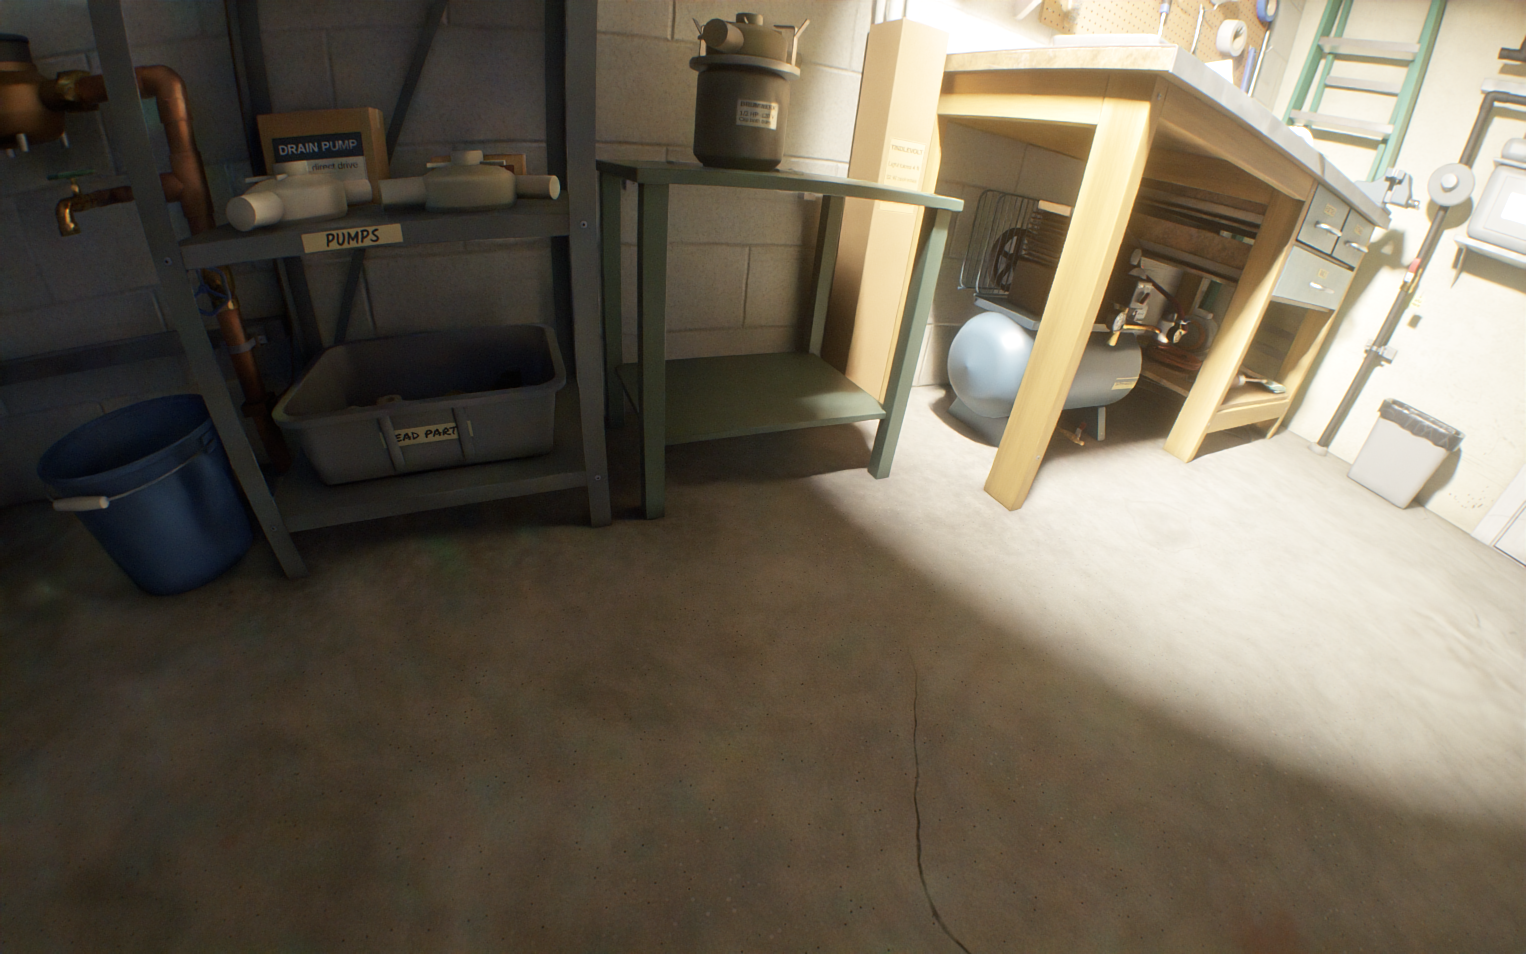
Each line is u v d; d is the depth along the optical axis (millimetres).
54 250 600
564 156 929
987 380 1229
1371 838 502
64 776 404
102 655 543
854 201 1171
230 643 613
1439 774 571
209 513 667
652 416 856
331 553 793
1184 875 491
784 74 767
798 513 1030
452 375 1013
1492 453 1208
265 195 506
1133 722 675
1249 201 1151
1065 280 888
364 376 937
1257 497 1303
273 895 388
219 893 373
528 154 905
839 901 476
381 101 749
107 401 759
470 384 1036
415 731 571
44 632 541
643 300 746
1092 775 606
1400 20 1140
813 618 807
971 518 1072
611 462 1115
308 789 484
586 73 557
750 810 552
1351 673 757
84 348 681
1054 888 488
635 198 1033
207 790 450
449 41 743
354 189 652
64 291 637
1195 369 1595
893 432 1102
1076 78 764
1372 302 1493
